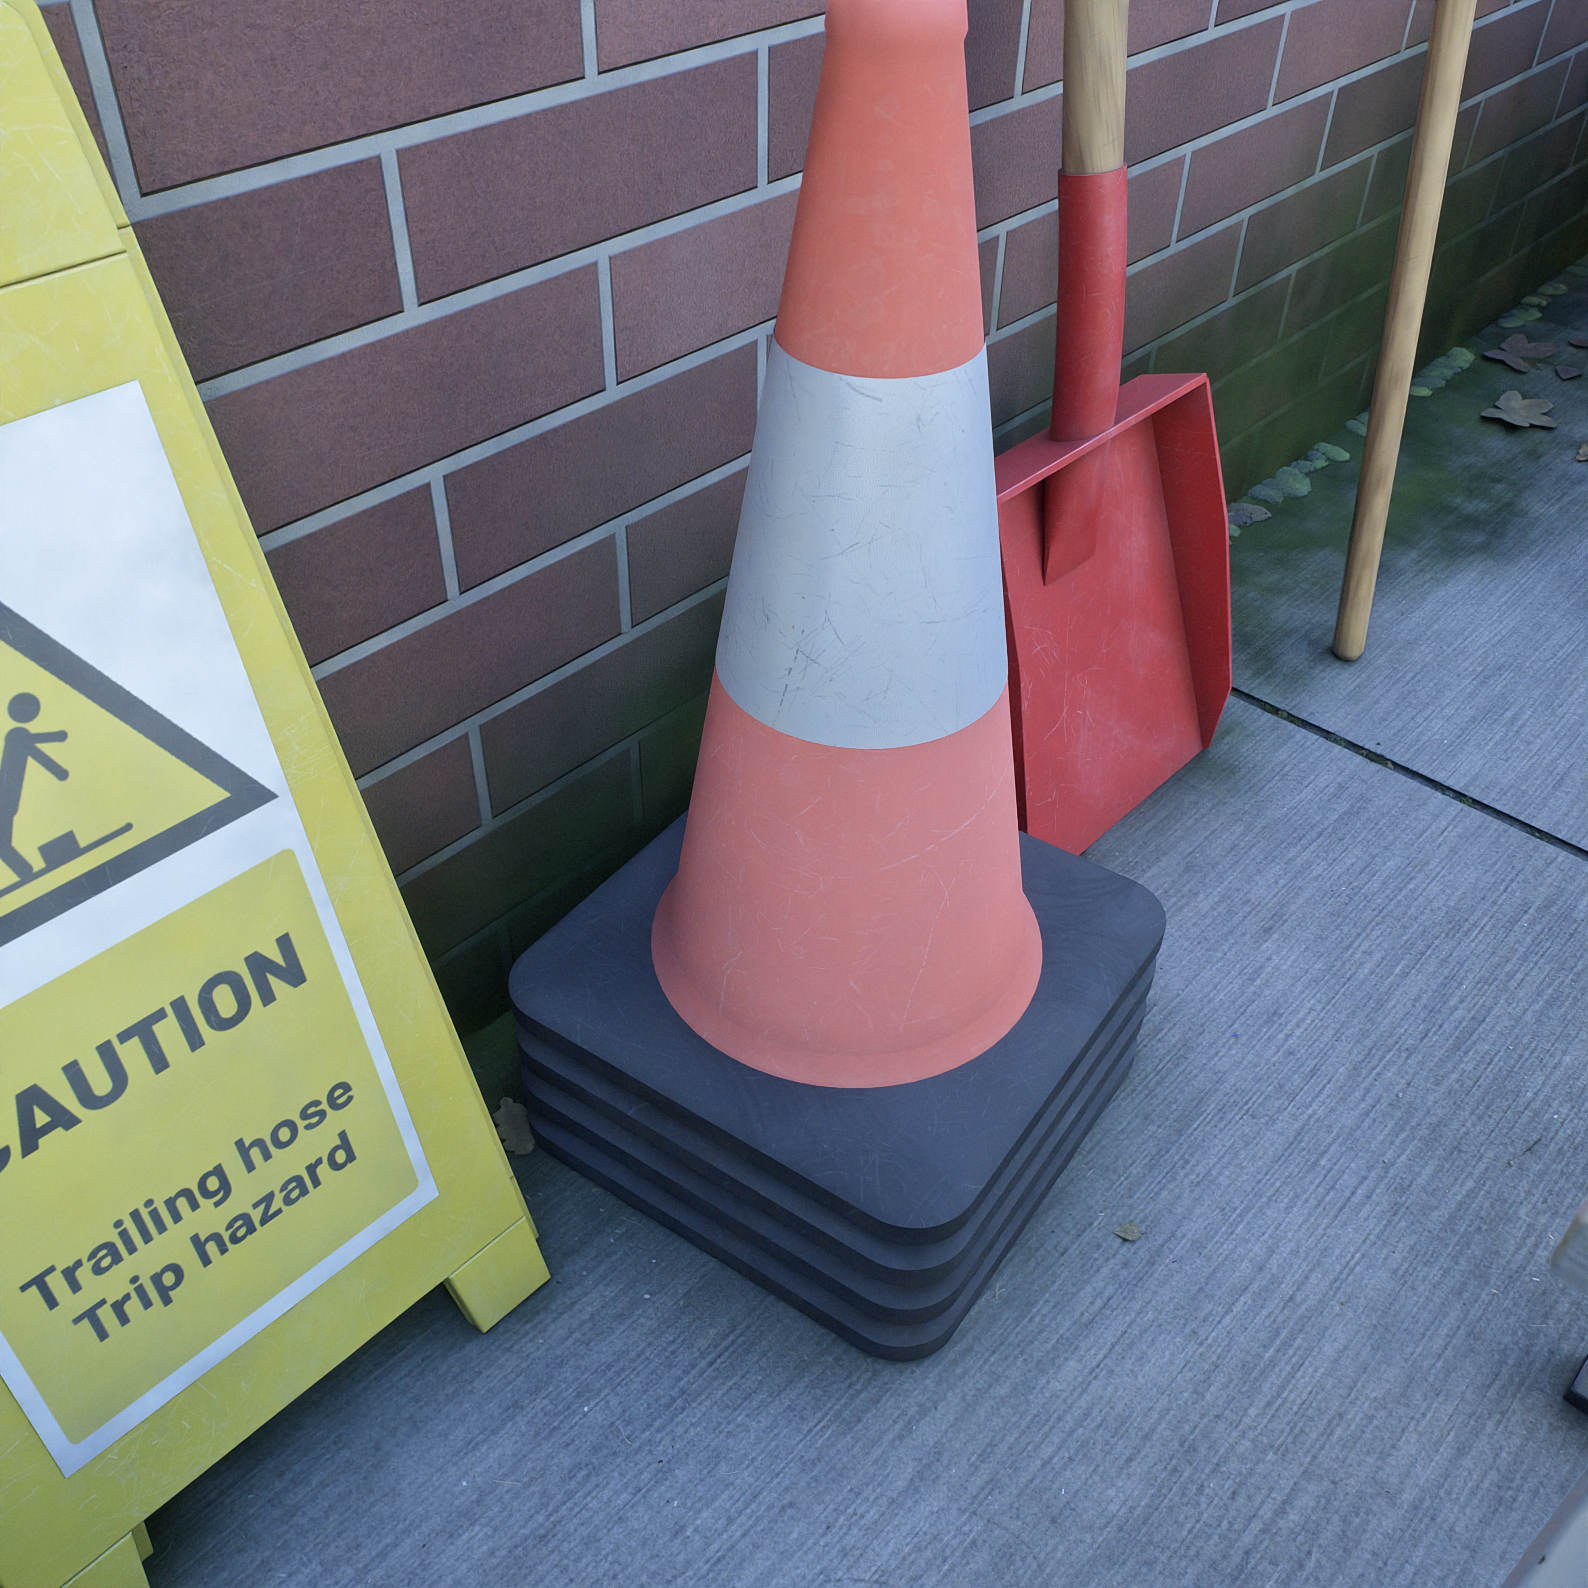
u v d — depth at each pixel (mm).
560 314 743
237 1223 661
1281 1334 804
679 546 888
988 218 969
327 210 626
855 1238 741
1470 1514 734
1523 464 1542
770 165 804
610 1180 852
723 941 760
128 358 531
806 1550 716
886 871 707
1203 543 1081
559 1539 718
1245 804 1132
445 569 762
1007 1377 783
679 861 886
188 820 594
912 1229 711
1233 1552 718
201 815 597
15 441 511
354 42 603
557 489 795
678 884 805
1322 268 1382
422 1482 737
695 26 725
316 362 655
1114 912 862
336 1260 707
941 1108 754
